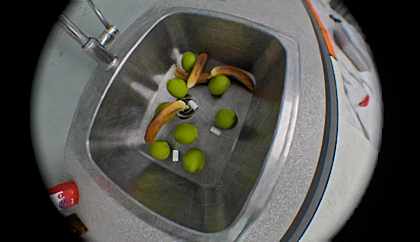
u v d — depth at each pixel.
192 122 0.325
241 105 0.337
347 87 0.189
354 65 0.213
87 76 0.190
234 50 0.297
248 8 0.226
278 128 0.150
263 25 0.201
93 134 0.170
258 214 0.120
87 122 0.162
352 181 0.124
